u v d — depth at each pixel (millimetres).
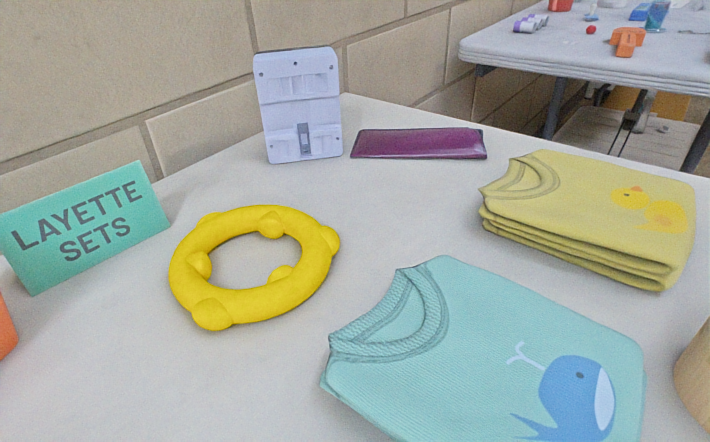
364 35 804
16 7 400
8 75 413
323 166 549
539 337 270
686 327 314
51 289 390
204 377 305
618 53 838
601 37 967
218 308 325
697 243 387
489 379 251
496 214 396
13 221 367
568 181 416
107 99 489
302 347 321
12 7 398
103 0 452
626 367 247
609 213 374
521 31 1039
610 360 251
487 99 1393
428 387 249
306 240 388
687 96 1847
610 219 364
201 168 565
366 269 387
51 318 360
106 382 306
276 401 286
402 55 924
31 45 418
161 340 334
